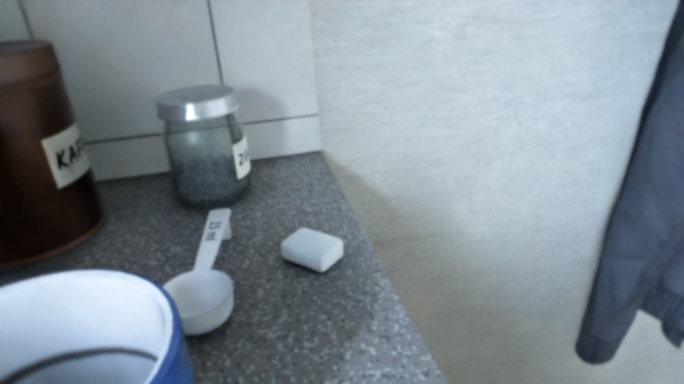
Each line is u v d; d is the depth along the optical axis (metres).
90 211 0.363
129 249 0.345
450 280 0.631
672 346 0.809
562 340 0.736
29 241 0.329
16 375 0.154
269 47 0.446
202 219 0.380
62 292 0.152
